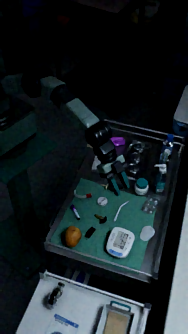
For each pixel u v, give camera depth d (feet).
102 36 10.664
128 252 4.454
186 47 11.247
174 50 11.591
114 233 4.595
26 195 6.809
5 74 4.617
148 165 5.729
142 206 5.111
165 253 7.629
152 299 7.106
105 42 10.388
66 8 9.738
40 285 4.434
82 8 9.236
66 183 9.277
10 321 6.734
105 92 11.242
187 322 3.648
